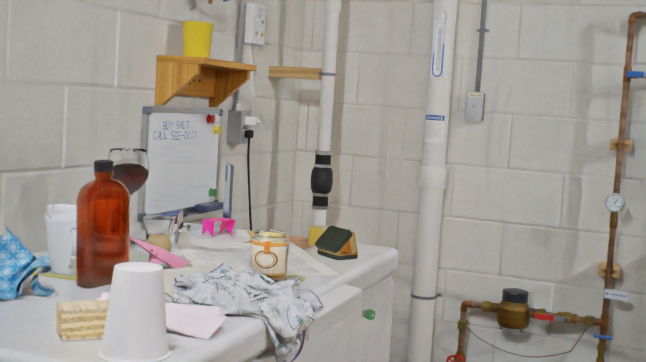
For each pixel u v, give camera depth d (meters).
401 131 3.218
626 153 2.952
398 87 3.212
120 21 2.163
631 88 2.934
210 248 1.837
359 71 3.263
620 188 2.963
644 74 2.800
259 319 1.290
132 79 2.238
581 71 2.987
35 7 1.857
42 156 1.924
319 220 3.030
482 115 3.084
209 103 2.647
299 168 3.366
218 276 1.388
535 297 3.081
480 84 3.108
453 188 3.163
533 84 3.044
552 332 3.068
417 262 3.132
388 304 1.988
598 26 2.959
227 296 1.308
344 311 1.529
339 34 3.280
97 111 2.105
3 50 1.776
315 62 3.320
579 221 3.015
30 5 1.842
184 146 2.504
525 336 3.102
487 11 3.085
